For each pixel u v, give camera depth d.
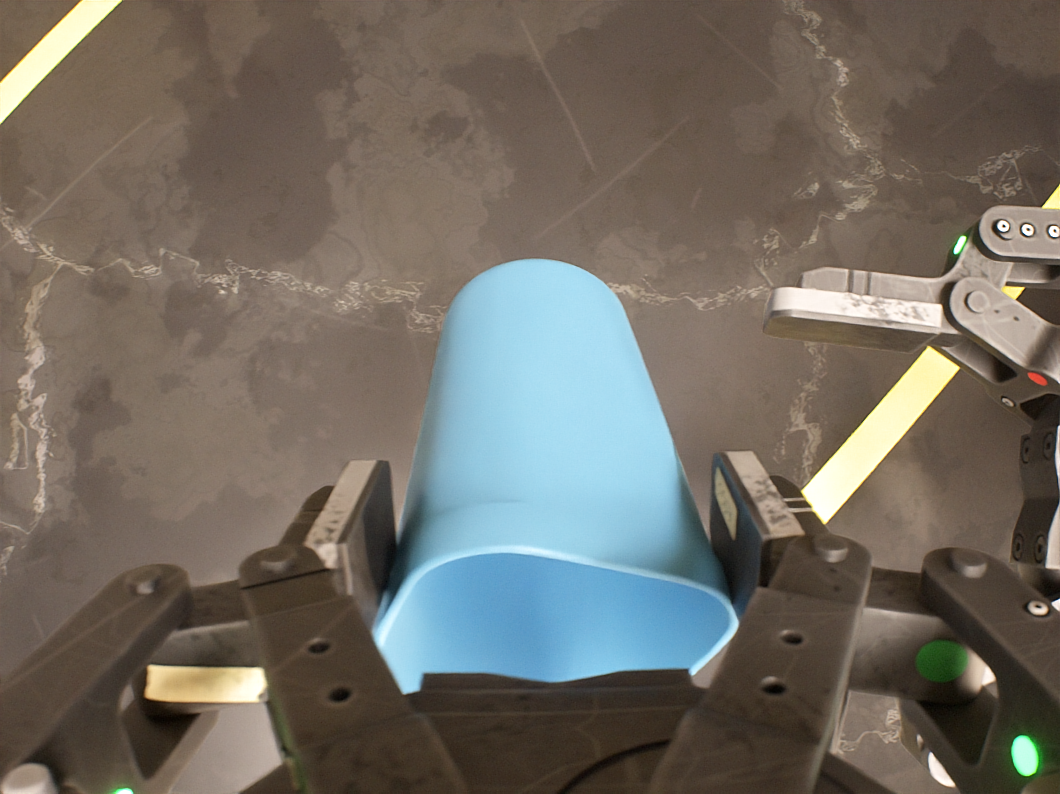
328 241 0.530
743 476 0.138
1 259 0.526
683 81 0.544
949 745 0.096
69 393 0.519
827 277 0.177
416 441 0.520
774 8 0.550
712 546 0.154
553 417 0.153
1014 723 0.083
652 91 0.543
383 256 0.530
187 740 0.105
